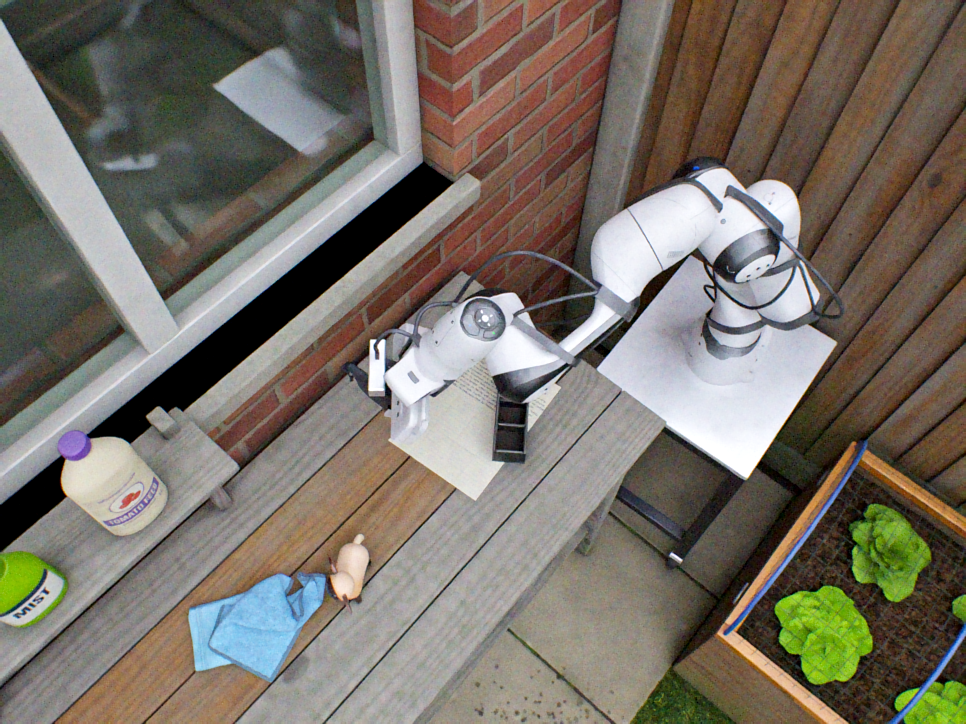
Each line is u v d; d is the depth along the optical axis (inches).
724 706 84.05
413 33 53.44
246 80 95.63
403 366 50.04
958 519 76.95
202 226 60.41
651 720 85.33
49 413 50.18
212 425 54.06
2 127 35.43
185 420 50.24
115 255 44.85
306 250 58.70
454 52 52.62
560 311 105.18
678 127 73.28
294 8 85.27
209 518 60.52
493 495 61.88
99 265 44.39
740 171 71.75
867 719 70.82
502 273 81.81
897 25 53.97
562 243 90.32
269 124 92.29
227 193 87.28
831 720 68.13
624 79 71.75
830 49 58.31
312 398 66.00
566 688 86.66
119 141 90.55
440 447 63.69
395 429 52.90
